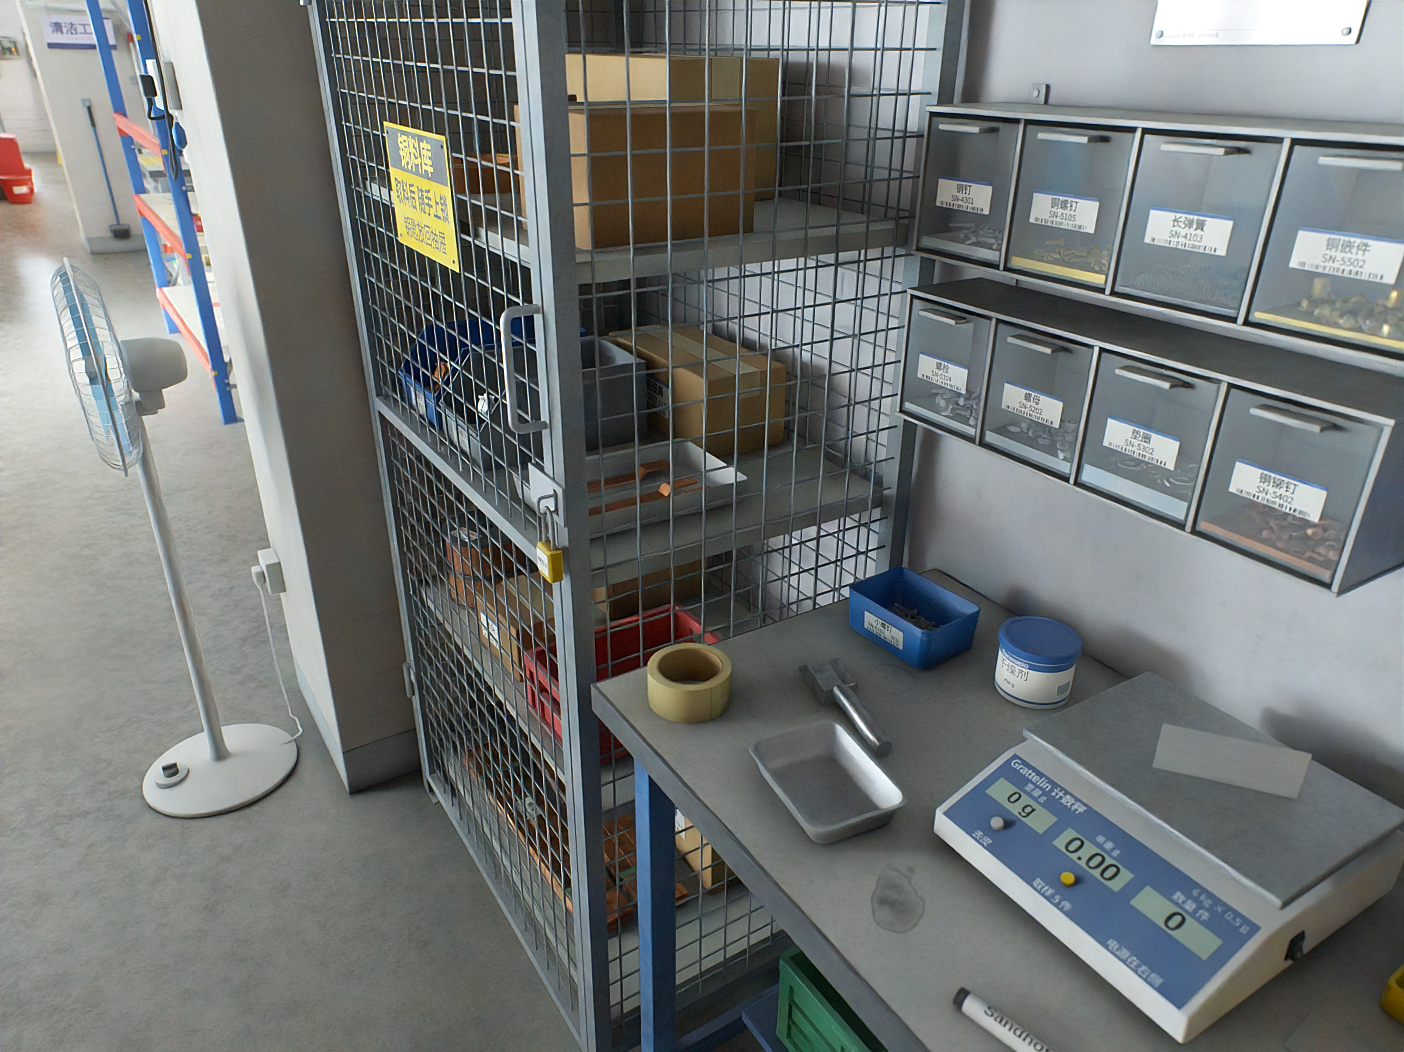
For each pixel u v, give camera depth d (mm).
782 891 969
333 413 1987
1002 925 937
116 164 7700
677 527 1437
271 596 3157
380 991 1866
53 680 2747
